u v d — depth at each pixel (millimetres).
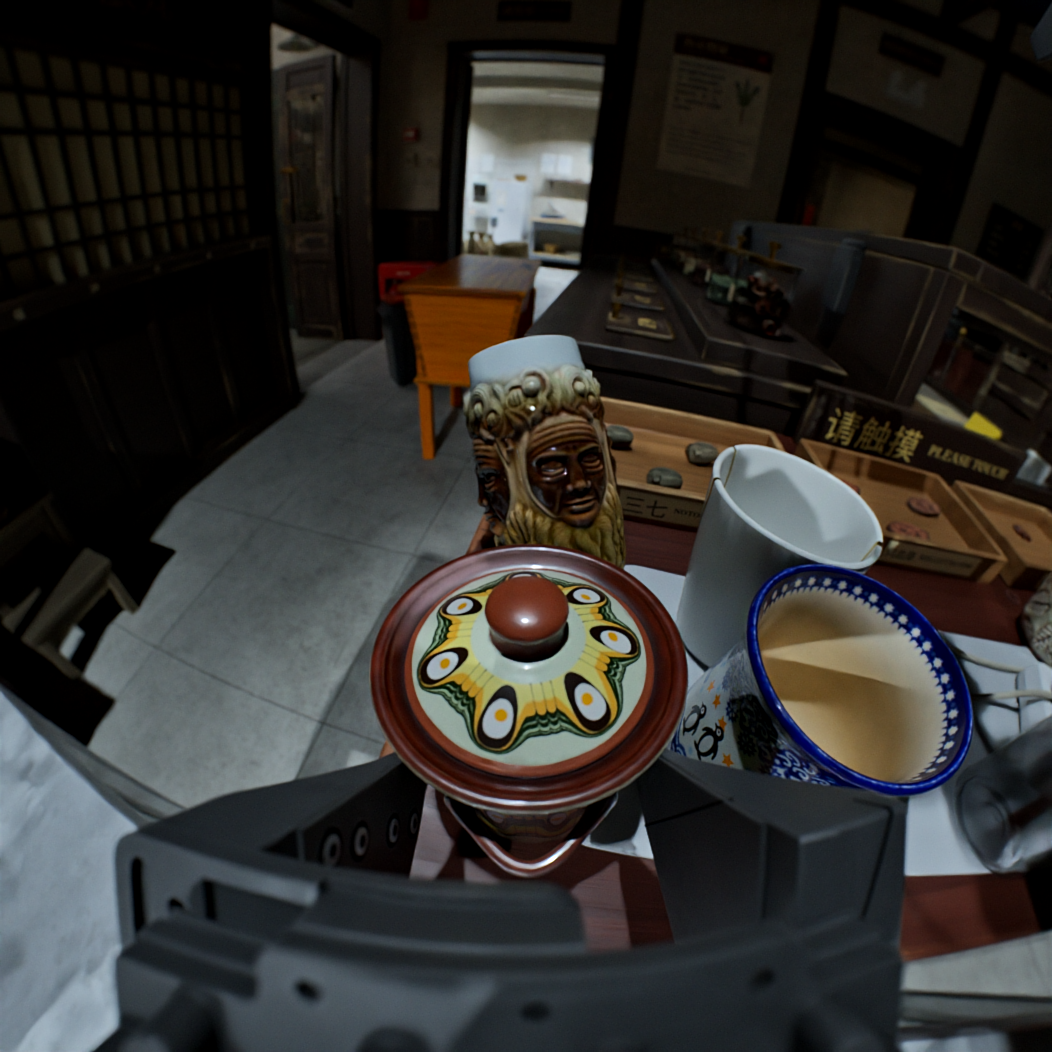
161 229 1076
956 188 1764
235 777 719
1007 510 389
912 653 127
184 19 741
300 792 60
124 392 1118
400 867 77
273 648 1004
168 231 1101
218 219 1308
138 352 1137
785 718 97
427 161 2332
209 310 1412
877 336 479
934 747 96
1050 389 1279
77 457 973
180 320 1288
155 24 671
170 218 1083
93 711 720
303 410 2060
